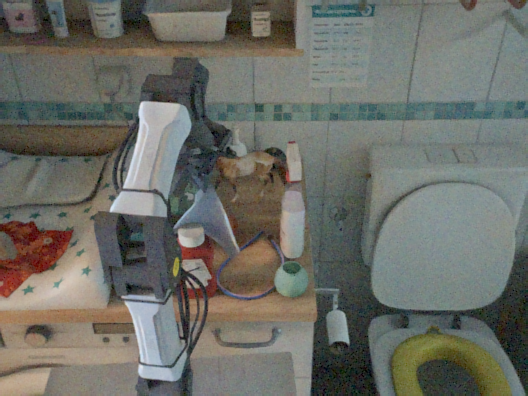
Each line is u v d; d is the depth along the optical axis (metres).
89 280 1.222
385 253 1.713
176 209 1.487
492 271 1.739
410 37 1.533
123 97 1.634
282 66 1.578
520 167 1.591
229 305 1.253
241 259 1.370
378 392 1.686
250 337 1.318
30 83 1.616
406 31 1.524
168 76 0.893
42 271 1.295
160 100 0.881
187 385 0.995
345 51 1.552
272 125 1.677
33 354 1.413
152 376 0.971
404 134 1.689
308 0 1.482
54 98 1.639
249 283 1.306
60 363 1.443
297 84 1.606
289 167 1.246
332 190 1.799
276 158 1.513
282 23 1.483
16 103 1.650
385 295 1.789
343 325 1.471
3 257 1.315
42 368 1.428
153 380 0.988
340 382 2.202
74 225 1.419
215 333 1.294
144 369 0.962
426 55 1.559
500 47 1.550
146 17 1.497
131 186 0.804
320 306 2.076
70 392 1.136
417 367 1.736
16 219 1.453
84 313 1.243
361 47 1.546
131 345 1.391
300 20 1.316
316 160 1.740
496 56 1.561
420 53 1.556
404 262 1.728
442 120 1.665
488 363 1.693
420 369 1.868
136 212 0.785
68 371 1.174
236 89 1.616
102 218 0.781
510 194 1.638
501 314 1.940
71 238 1.377
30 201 1.471
